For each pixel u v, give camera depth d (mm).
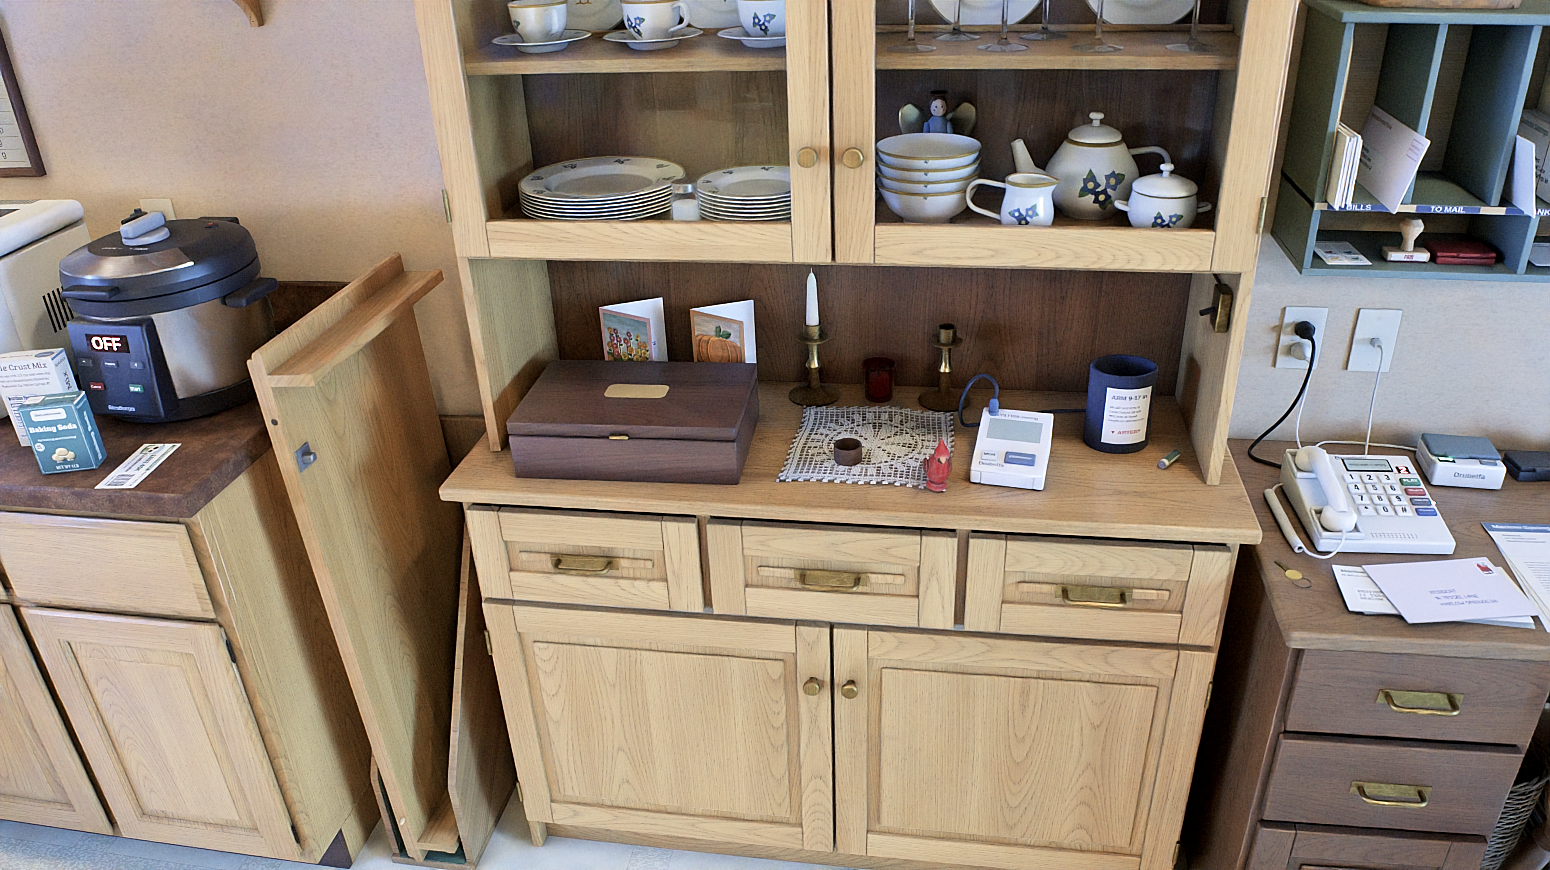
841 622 1779
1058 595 1664
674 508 1683
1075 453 1762
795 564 1726
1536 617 1473
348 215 2040
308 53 1903
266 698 1838
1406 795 1573
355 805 2137
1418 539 1608
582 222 1602
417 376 2079
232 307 1777
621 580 1784
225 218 1939
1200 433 1715
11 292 1827
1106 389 1712
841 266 1916
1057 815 1880
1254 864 1683
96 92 2001
